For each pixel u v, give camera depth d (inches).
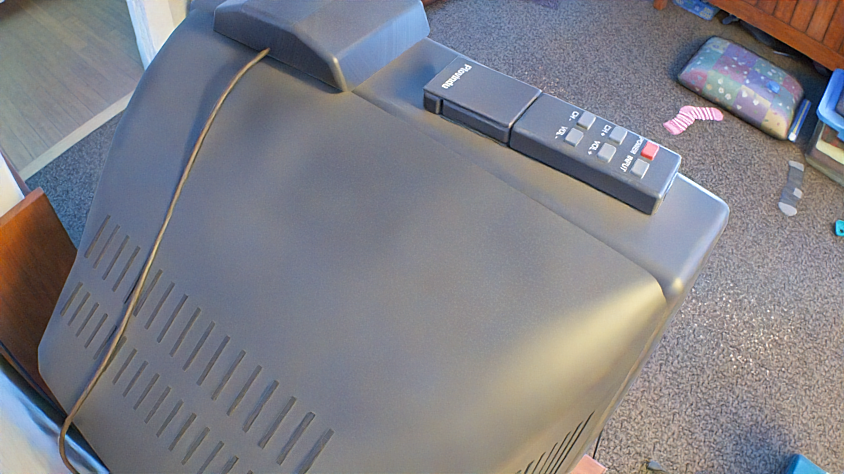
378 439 14.98
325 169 17.45
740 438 66.54
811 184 92.49
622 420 68.18
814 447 65.38
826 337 74.91
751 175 92.77
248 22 18.85
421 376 14.94
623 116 99.32
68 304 18.68
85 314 18.39
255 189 17.66
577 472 30.42
